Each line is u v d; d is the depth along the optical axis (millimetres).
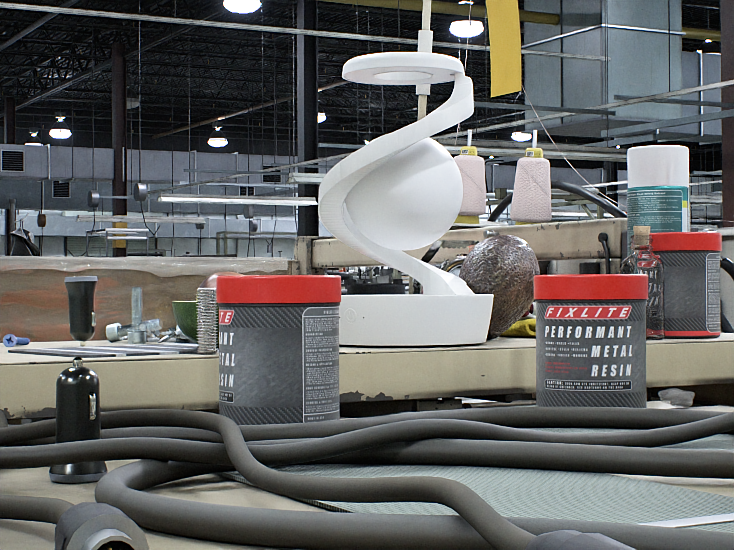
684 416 836
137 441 630
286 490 544
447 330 1104
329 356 828
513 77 1991
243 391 815
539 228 1705
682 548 424
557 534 387
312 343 817
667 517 531
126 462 730
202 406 985
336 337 837
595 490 602
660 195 1368
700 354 1201
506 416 859
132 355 996
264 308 811
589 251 1616
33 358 973
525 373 1115
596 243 1605
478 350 1094
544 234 1695
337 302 839
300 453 658
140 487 615
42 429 719
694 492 594
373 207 1127
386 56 1117
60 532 422
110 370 953
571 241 1647
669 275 1248
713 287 1254
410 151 1127
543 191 1914
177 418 722
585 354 897
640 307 911
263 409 811
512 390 1109
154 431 759
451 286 1198
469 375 1090
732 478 634
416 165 1121
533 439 714
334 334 834
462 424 696
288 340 811
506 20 2001
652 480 650
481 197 2067
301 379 813
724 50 14414
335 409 834
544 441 717
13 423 2252
